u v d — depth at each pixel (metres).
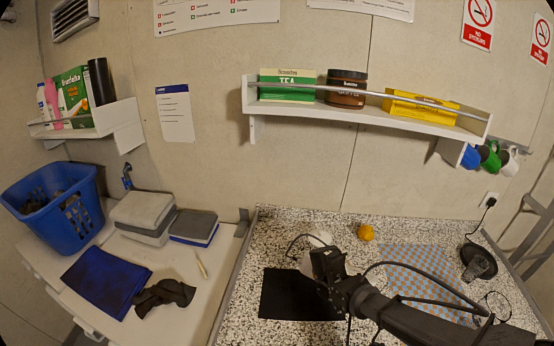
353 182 0.662
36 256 0.473
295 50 0.480
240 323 0.418
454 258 0.557
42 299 0.584
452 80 0.427
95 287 0.444
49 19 0.428
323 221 0.752
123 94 0.612
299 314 0.445
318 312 0.448
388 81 0.478
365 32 0.422
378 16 0.392
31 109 0.559
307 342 0.379
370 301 0.225
